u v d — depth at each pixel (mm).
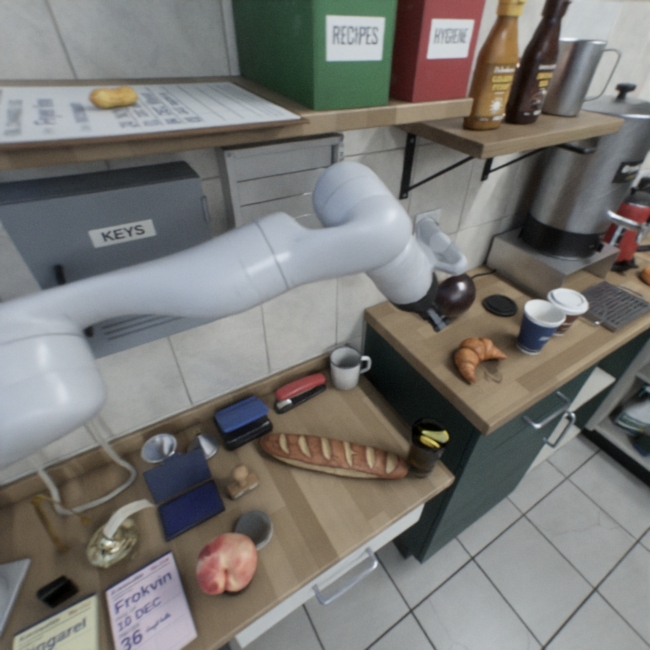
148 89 441
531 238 1124
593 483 1671
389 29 401
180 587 663
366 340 1102
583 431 1851
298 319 944
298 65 412
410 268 430
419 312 582
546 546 1465
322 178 352
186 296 312
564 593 1350
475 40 468
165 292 310
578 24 907
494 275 1211
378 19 390
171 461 772
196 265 310
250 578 615
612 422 1753
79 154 316
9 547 716
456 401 839
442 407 891
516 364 910
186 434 911
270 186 677
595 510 1580
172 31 513
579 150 902
